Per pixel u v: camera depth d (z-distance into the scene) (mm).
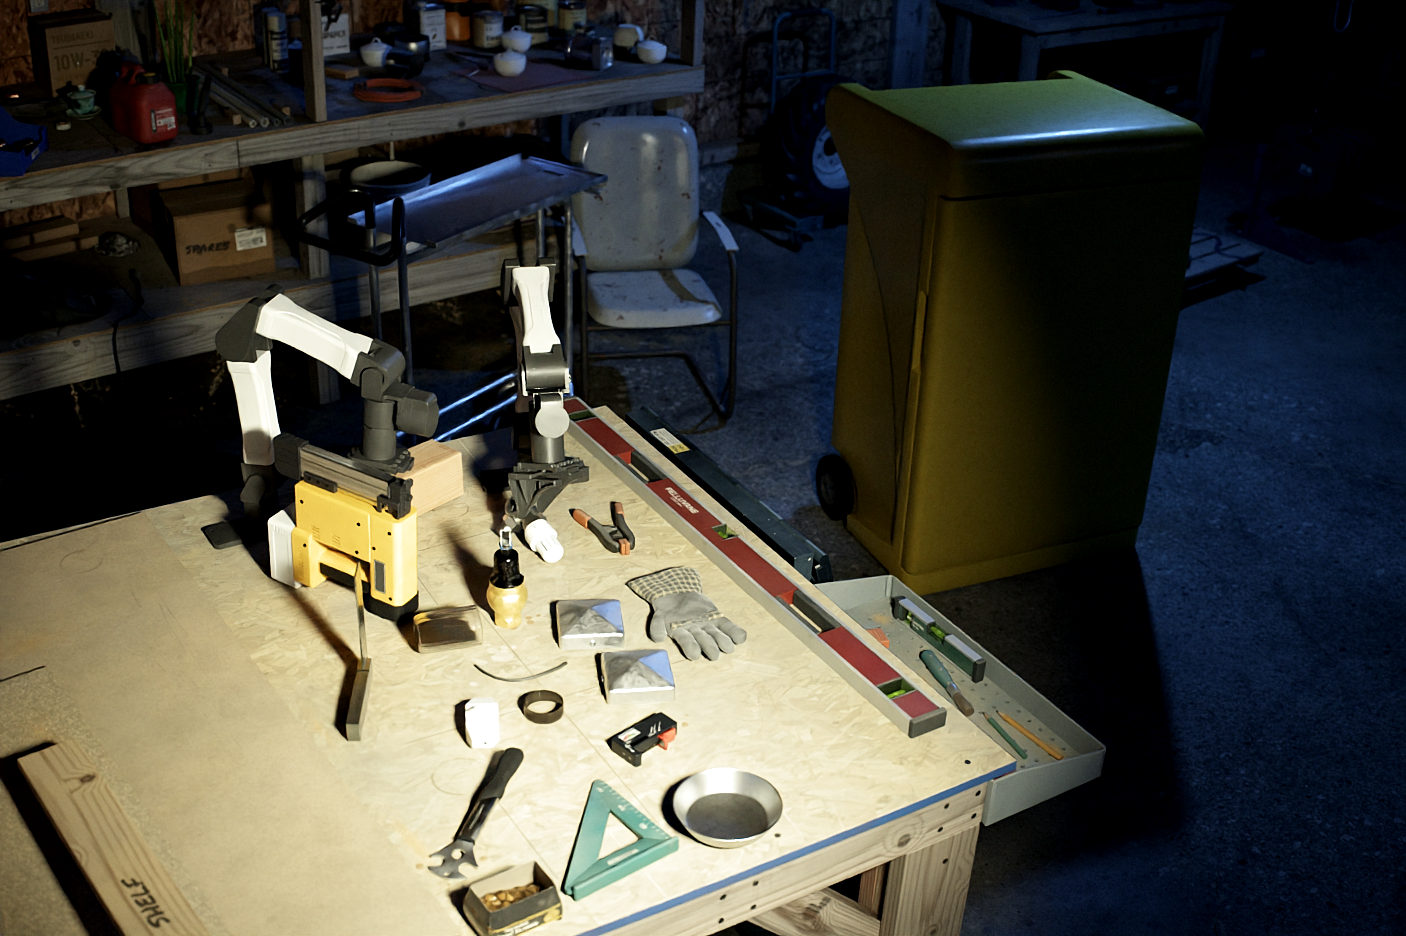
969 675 2633
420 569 2667
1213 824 3567
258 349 2611
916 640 2731
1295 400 5639
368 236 4218
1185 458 5198
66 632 2432
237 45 5614
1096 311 4180
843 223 7099
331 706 2322
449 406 4729
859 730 2323
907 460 4241
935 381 4068
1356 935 3239
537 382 2655
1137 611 4365
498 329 5913
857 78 7435
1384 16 9894
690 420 5307
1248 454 5243
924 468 4186
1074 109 4156
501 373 5575
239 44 5617
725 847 2065
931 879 2320
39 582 2553
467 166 6178
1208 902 3335
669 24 6686
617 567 2698
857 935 2353
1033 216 3957
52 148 4544
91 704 2273
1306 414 5538
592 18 6452
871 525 4558
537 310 2718
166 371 5494
